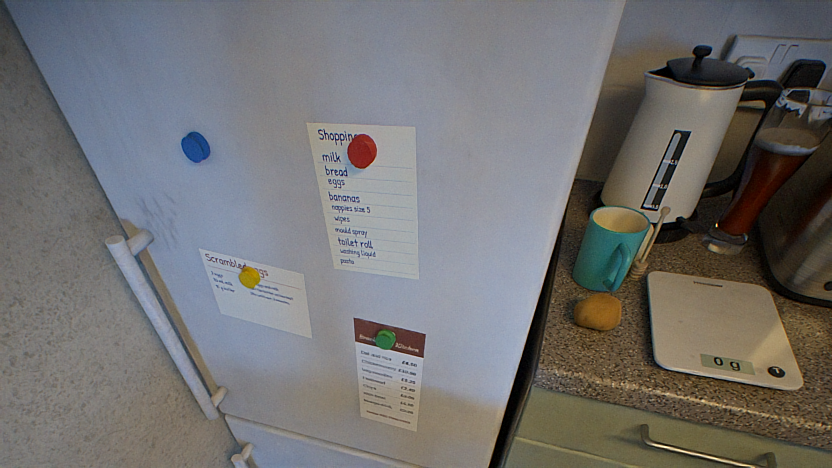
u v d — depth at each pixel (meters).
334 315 0.573
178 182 0.491
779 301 0.645
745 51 0.676
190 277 0.604
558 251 0.768
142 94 0.426
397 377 0.627
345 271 0.512
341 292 0.539
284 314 0.601
